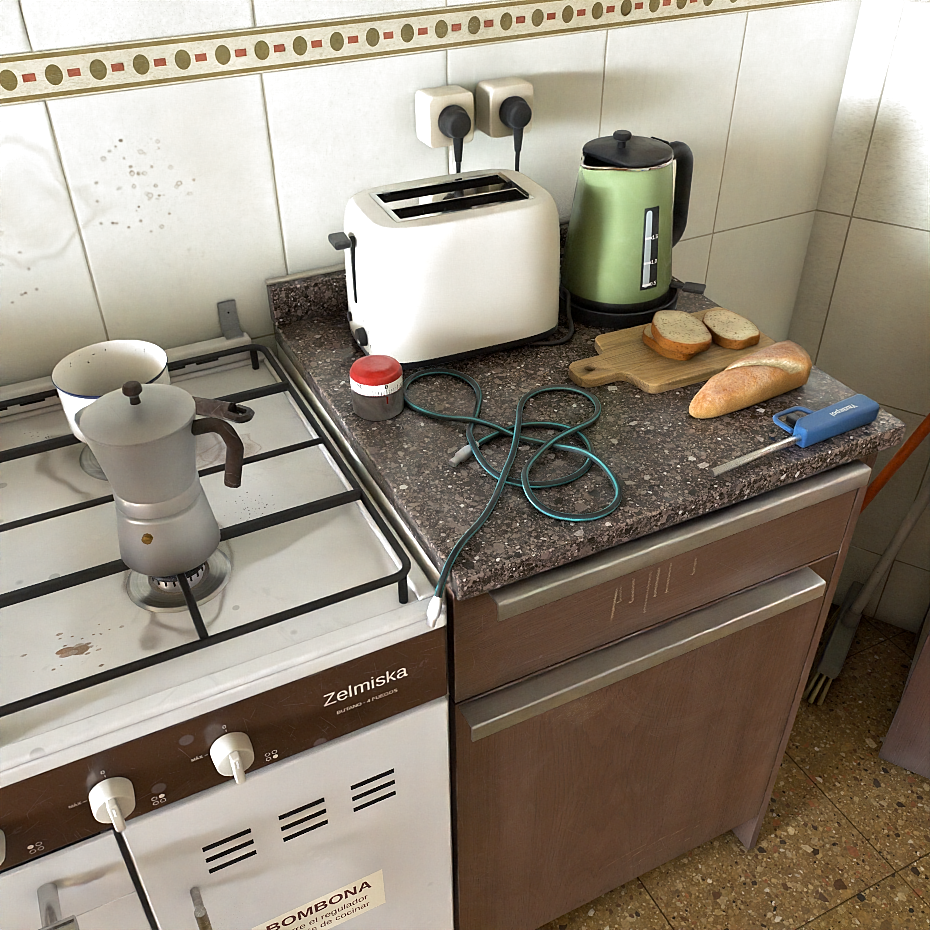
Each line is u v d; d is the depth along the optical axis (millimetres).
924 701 1675
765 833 1674
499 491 993
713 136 1510
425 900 1213
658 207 1229
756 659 1288
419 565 1006
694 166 1526
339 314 1338
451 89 1234
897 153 1585
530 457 1039
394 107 1247
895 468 1751
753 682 1320
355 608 932
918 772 1766
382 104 1237
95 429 824
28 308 1174
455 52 1244
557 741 1171
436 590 906
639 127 1437
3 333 1176
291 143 1211
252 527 975
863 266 1710
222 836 958
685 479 1022
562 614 1034
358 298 1196
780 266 1741
